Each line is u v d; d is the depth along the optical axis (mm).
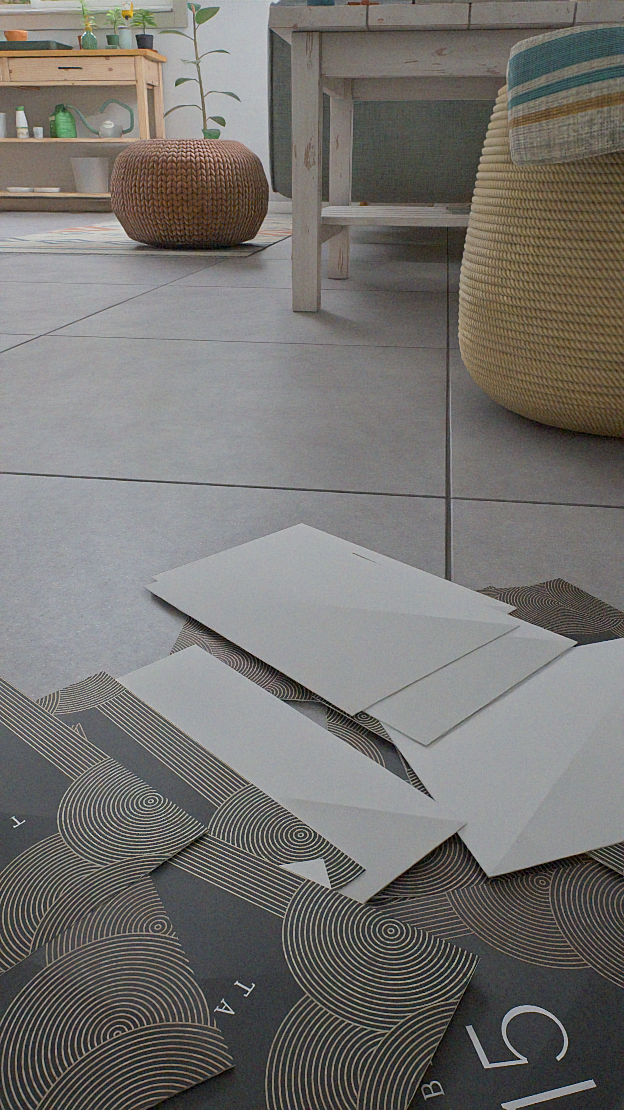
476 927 281
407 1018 247
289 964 264
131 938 273
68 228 3455
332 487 673
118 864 301
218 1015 249
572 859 309
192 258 2349
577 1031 247
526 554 558
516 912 286
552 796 336
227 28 4353
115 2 4465
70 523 602
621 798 335
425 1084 233
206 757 357
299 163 1389
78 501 642
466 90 1755
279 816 325
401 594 495
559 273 716
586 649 440
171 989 256
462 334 856
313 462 729
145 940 272
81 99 4591
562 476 699
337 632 454
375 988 256
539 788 340
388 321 1401
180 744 365
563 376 744
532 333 752
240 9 4309
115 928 277
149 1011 249
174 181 2386
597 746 365
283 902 286
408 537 582
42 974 261
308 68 1331
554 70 633
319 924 278
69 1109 224
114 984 258
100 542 572
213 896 289
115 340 1236
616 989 260
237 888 292
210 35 4377
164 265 2179
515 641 446
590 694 402
